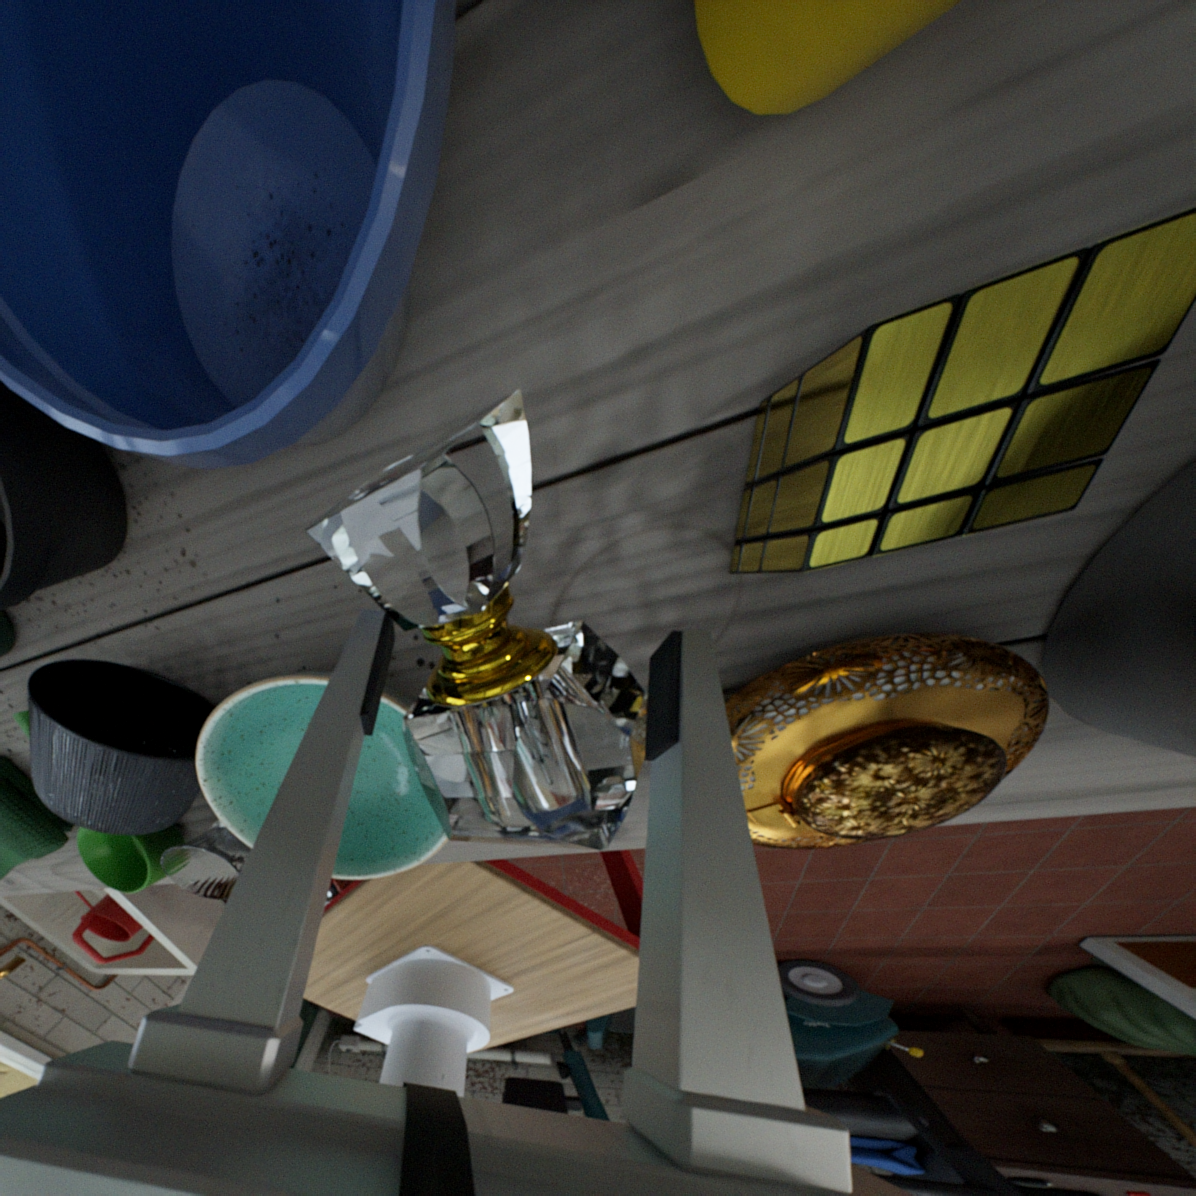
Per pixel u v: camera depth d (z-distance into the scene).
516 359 0.148
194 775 0.236
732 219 0.123
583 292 0.136
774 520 0.141
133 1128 0.060
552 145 0.120
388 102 0.102
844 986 1.313
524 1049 1.989
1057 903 1.118
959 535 0.121
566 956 0.445
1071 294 0.093
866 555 0.126
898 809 0.160
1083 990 1.209
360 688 0.089
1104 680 0.156
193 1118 0.066
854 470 0.115
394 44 0.089
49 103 0.106
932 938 1.271
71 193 0.117
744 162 0.117
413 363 0.153
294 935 0.074
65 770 0.211
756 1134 0.060
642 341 0.140
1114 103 0.103
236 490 0.188
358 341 0.096
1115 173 0.109
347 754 0.084
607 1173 0.061
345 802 0.090
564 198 0.125
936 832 1.048
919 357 0.101
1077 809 0.213
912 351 0.101
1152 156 0.107
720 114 0.113
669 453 0.156
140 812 0.241
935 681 0.153
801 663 0.172
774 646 0.190
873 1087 1.094
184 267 0.142
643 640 0.198
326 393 0.104
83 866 0.413
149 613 0.232
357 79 0.108
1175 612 0.133
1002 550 0.157
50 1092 0.068
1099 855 1.013
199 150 0.127
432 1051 0.411
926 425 0.109
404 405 0.160
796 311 0.131
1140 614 0.141
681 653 0.087
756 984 0.068
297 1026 0.079
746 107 0.105
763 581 0.175
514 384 0.152
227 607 0.222
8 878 0.455
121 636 0.244
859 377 0.105
